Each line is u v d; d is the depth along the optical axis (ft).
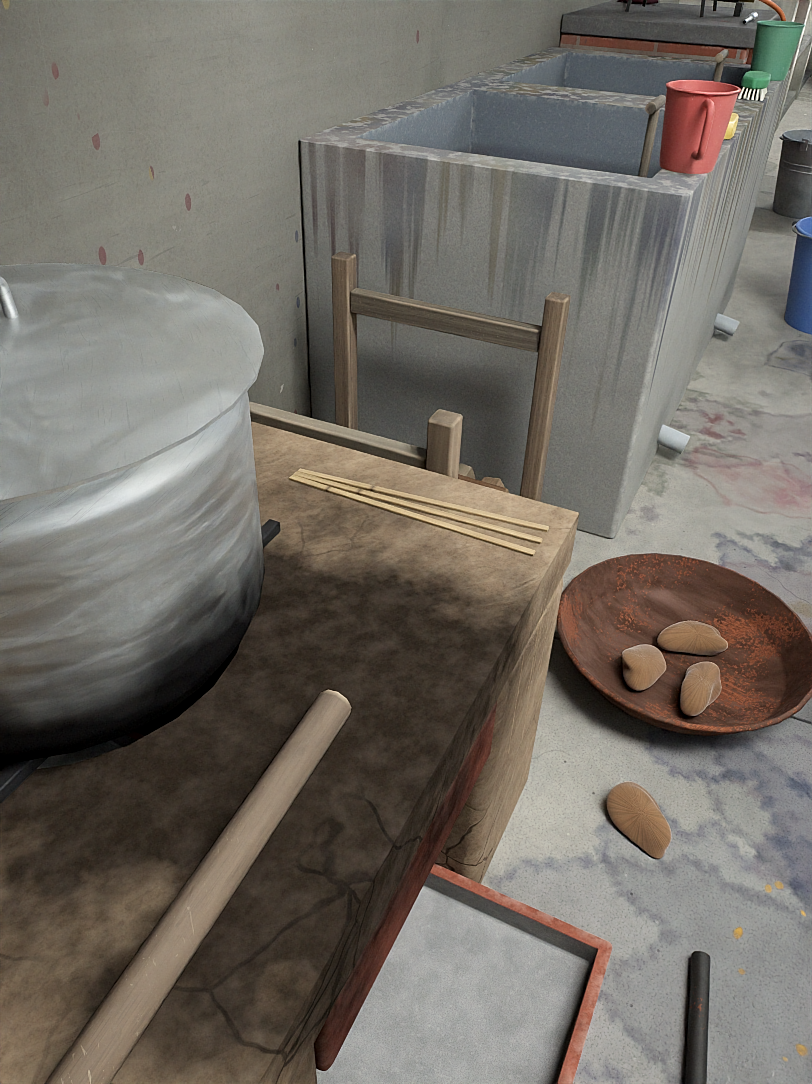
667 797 3.967
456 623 2.616
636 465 5.497
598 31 8.470
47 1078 1.590
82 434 1.728
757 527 5.714
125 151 3.850
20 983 1.727
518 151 6.608
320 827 2.032
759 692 4.460
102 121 3.683
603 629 4.830
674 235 4.378
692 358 6.962
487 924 3.318
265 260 5.087
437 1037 2.984
